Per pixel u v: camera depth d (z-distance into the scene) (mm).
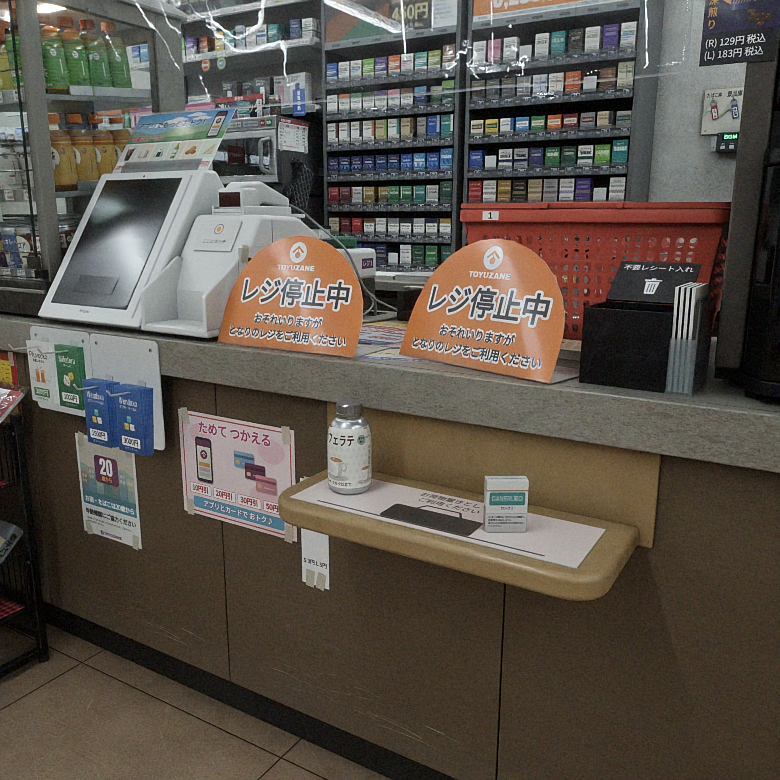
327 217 3382
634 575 1005
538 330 1029
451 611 1176
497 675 1154
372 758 1378
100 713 1541
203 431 1391
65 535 1700
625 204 1165
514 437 1052
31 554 1654
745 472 905
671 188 2876
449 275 1163
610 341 981
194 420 1398
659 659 1010
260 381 1255
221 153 3376
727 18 884
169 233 1466
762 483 898
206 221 1454
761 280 893
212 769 1386
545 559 879
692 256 1411
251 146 3279
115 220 1561
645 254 1185
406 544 950
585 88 2688
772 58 868
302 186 3319
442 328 1154
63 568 1731
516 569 874
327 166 3335
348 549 1263
